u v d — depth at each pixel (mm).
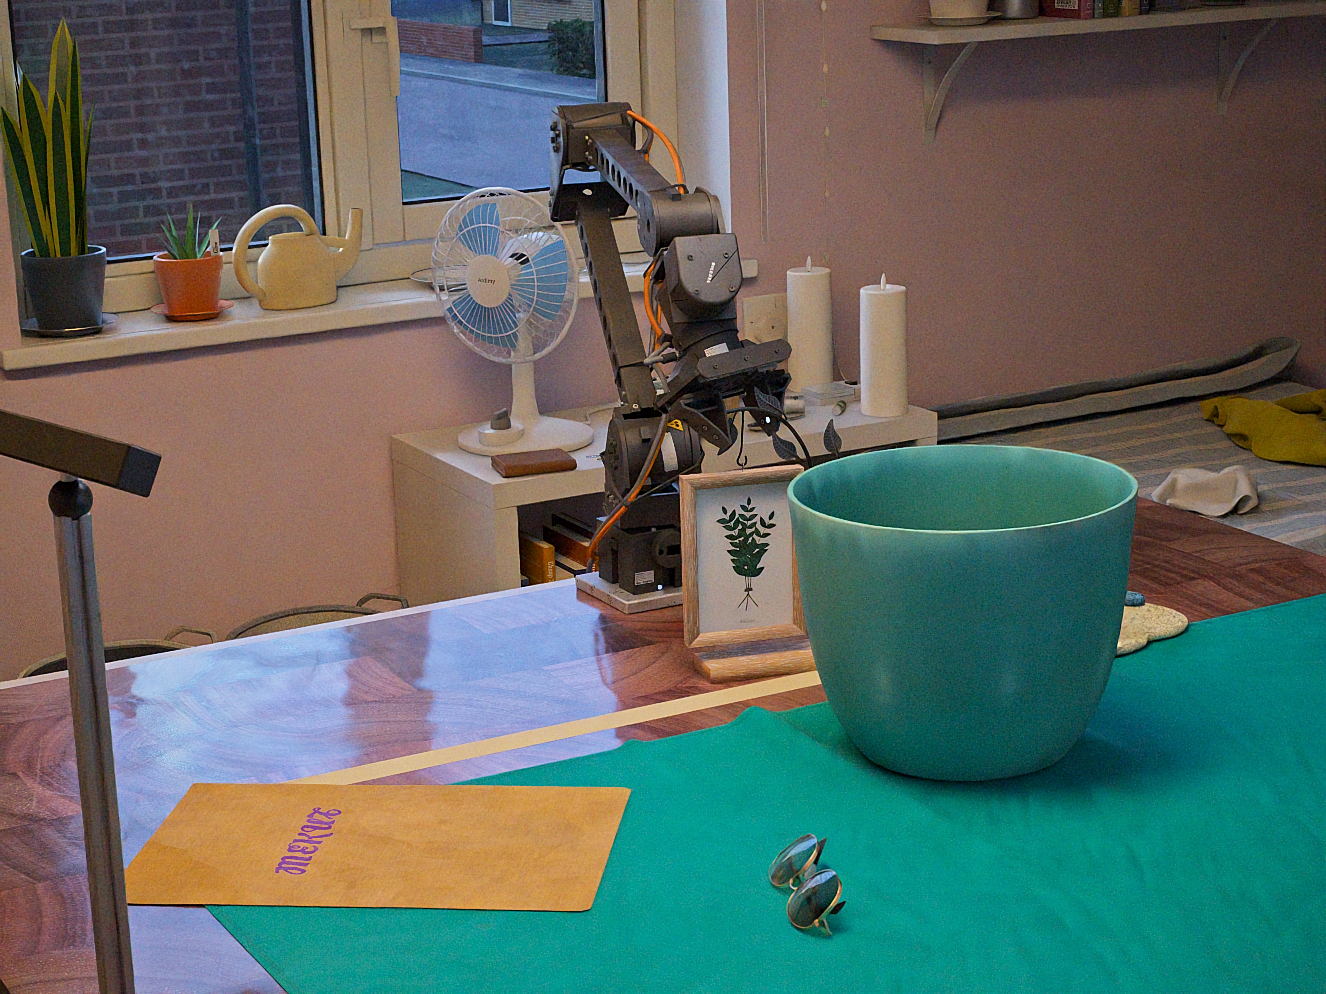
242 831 2040
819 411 3950
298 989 1754
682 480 2335
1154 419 4361
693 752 2188
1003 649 2009
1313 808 2018
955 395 4421
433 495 3763
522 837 2008
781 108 4122
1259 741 2171
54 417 3634
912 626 2013
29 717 2337
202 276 3711
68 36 3647
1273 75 4621
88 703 1583
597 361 4054
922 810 2028
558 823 2035
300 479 3844
